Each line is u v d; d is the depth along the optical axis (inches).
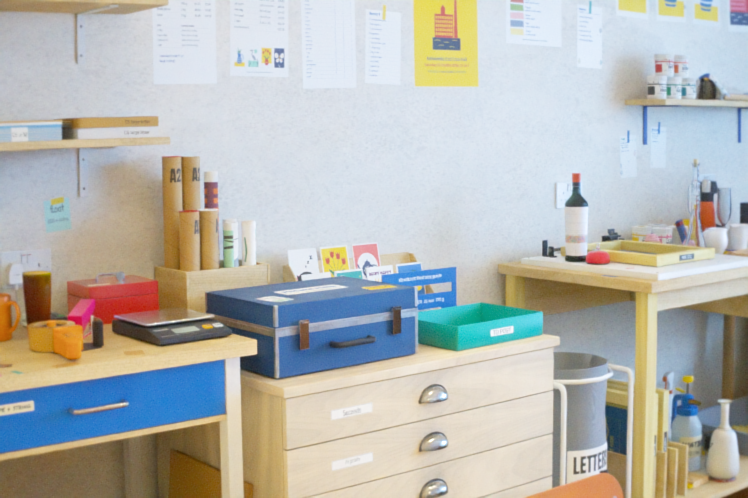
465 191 157.17
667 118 184.65
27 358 97.79
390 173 148.70
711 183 191.86
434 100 152.67
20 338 107.35
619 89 176.52
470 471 122.28
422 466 117.89
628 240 167.93
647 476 143.26
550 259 158.27
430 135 152.59
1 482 117.83
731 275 150.29
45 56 118.28
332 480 110.65
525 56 162.99
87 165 122.19
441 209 154.60
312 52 139.83
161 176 127.97
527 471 127.93
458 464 121.10
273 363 109.34
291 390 106.41
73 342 95.74
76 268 122.10
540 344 127.22
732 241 170.88
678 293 145.15
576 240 154.03
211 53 130.97
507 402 125.16
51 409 94.82
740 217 181.77
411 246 151.68
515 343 125.87
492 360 123.29
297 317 110.29
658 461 150.83
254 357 111.90
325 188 142.35
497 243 161.62
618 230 178.26
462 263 157.62
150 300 117.90
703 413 184.62
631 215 180.09
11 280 116.18
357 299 114.90
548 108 166.59
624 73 177.09
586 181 172.78
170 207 124.28
